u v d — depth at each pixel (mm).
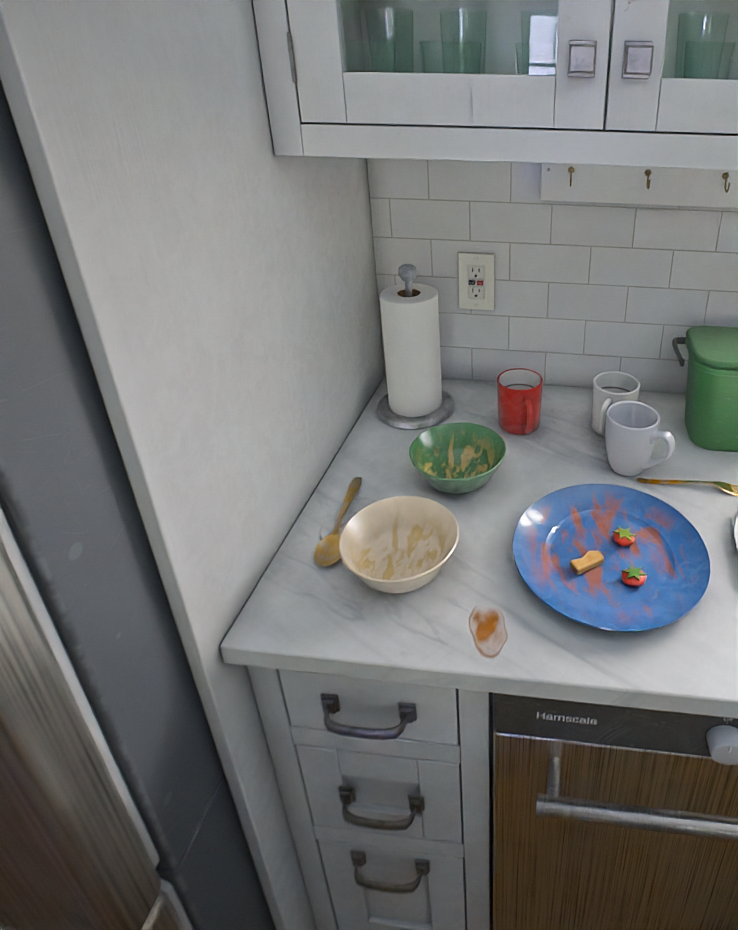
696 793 736
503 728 713
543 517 850
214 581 661
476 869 891
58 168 429
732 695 629
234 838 785
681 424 1101
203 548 636
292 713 770
